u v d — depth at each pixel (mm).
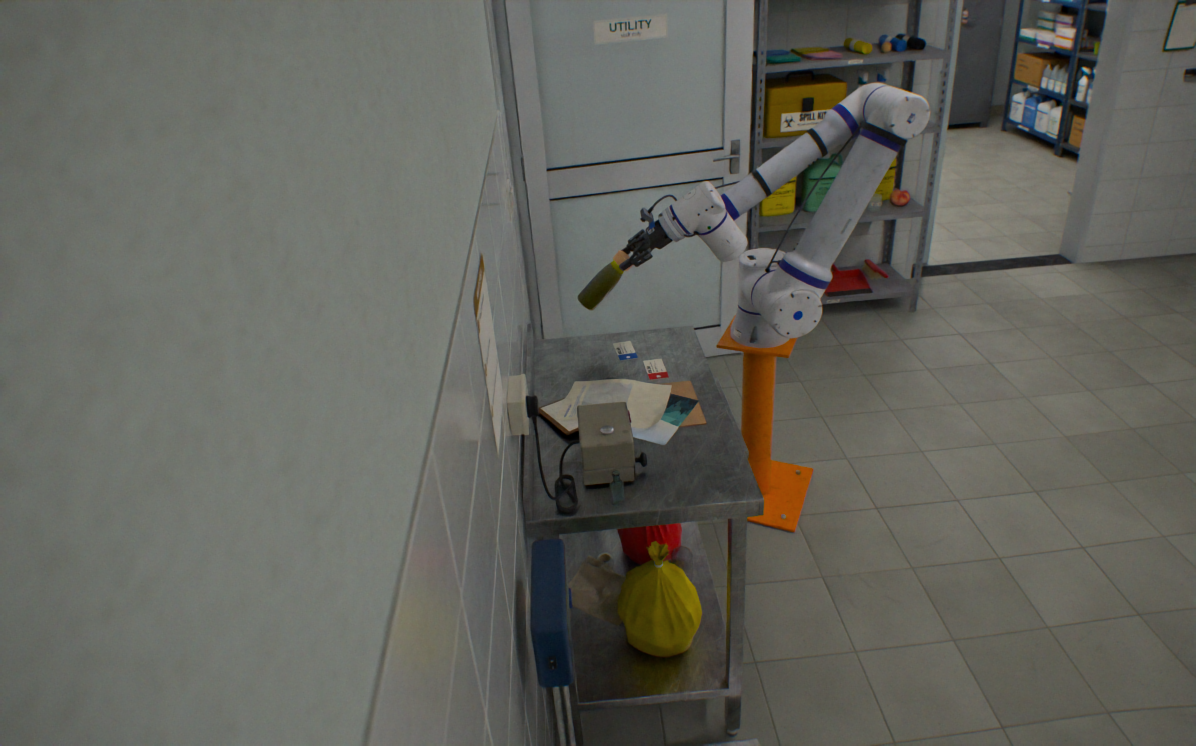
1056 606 2334
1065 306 4031
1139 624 2242
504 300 1713
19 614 198
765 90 3625
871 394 3443
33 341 214
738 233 2180
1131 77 3979
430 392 789
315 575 421
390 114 727
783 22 3767
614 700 1954
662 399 2012
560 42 3662
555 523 1651
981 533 2641
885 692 2132
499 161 1971
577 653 2087
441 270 930
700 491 1690
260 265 385
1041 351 3654
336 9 571
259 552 353
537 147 3205
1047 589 2396
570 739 1583
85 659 222
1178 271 4298
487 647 992
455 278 1039
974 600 2388
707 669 2013
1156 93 4027
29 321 213
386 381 613
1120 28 3885
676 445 1844
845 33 3808
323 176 502
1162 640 2187
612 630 2146
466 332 1053
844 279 4239
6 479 198
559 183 3292
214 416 322
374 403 572
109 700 231
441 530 755
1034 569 2474
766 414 2702
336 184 529
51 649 208
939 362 3638
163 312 289
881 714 2075
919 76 3927
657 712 2136
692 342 2293
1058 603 2343
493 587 1100
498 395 1391
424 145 898
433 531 717
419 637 626
